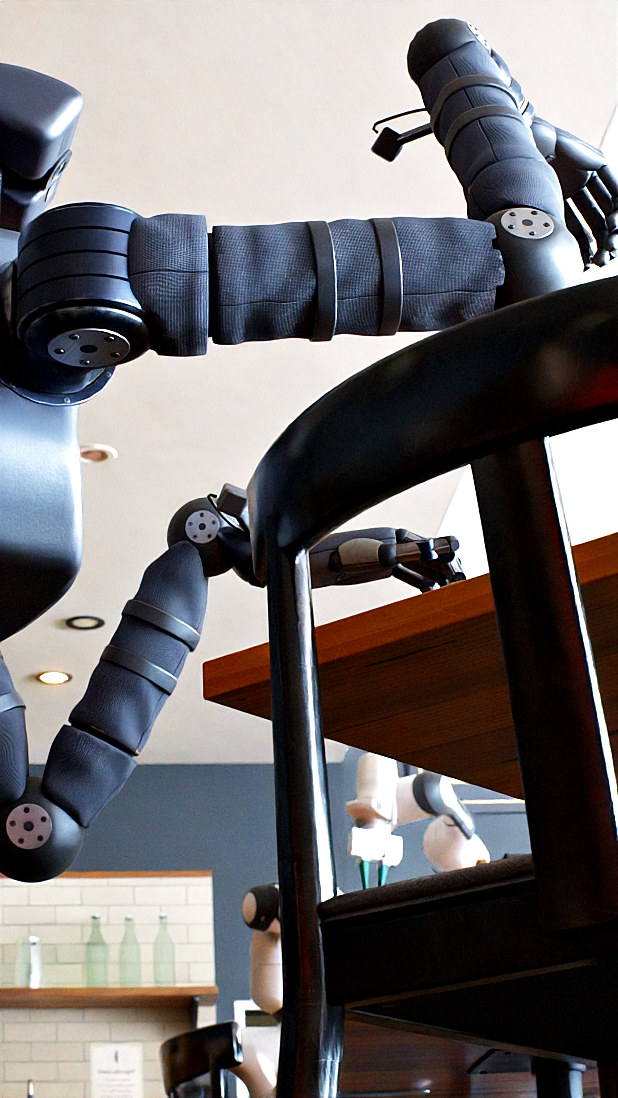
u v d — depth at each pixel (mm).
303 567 1341
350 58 4164
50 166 1890
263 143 4437
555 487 1180
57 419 1685
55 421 1683
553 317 1182
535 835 1161
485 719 1795
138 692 1952
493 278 1635
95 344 1618
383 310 1633
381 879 4606
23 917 8239
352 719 1779
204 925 8308
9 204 1929
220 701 1721
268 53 4136
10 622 1792
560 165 1951
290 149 4462
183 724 8076
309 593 1338
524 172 1709
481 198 1715
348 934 1241
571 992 1247
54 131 1834
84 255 1591
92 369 1663
